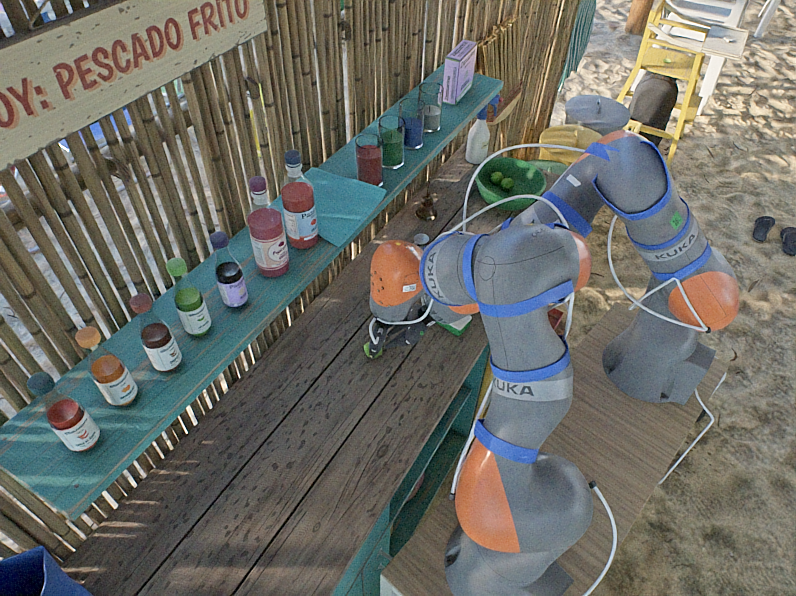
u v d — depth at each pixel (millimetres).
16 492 947
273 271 1080
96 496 817
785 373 2638
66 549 1122
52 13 4866
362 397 1395
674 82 3598
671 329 1482
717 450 2354
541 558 1054
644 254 1266
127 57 784
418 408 1381
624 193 1073
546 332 904
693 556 2063
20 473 817
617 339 1651
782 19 5471
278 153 1208
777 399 2539
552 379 915
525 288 869
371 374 1442
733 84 4536
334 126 1361
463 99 1588
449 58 1476
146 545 1143
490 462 946
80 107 753
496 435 948
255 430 1323
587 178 1162
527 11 2262
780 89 4516
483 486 947
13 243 785
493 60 1957
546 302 889
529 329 888
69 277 881
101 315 979
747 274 3074
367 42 1347
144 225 968
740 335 2780
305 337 1511
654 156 1079
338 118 1365
